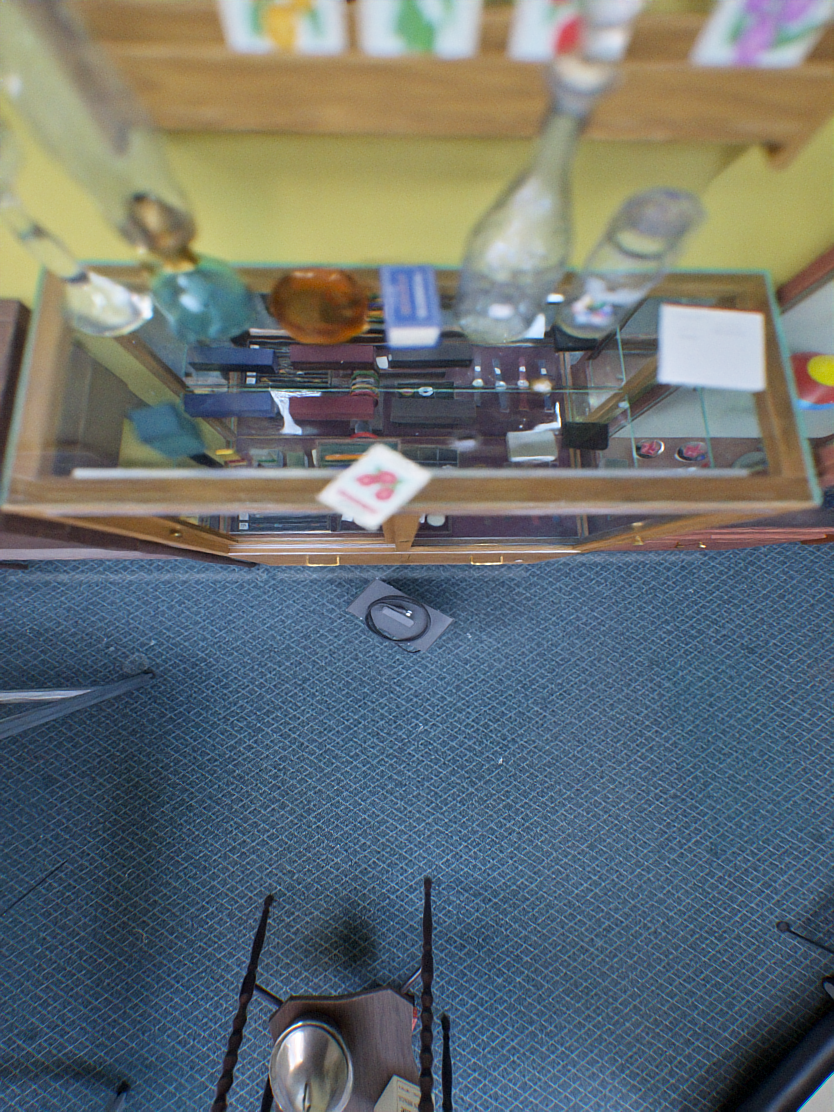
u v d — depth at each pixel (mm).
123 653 1263
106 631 1274
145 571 1313
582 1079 1087
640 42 258
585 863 1186
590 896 1171
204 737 1223
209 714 1236
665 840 1204
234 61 254
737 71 261
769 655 1316
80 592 1295
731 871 1193
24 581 1296
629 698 1279
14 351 474
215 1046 1079
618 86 268
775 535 976
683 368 426
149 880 1148
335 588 1319
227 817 1184
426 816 1199
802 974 1148
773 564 1375
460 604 1320
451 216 401
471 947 1138
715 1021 1121
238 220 404
